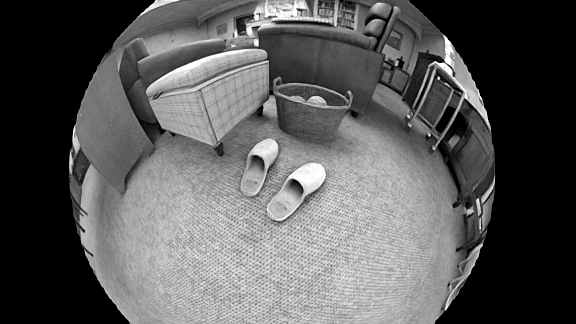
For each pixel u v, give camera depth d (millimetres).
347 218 408
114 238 205
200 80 260
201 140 454
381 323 129
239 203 434
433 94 714
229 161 539
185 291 220
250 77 453
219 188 464
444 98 491
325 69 608
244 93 474
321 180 451
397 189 473
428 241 289
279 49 591
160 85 272
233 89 405
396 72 1805
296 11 1477
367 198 451
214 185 470
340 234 376
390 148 646
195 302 205
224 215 406
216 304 220
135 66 205
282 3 1305
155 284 189
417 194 451
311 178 420
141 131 443
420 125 1087
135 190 412
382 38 311
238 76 389
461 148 350
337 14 1311
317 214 419
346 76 586
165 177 478
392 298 191
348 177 507
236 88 416
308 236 377
